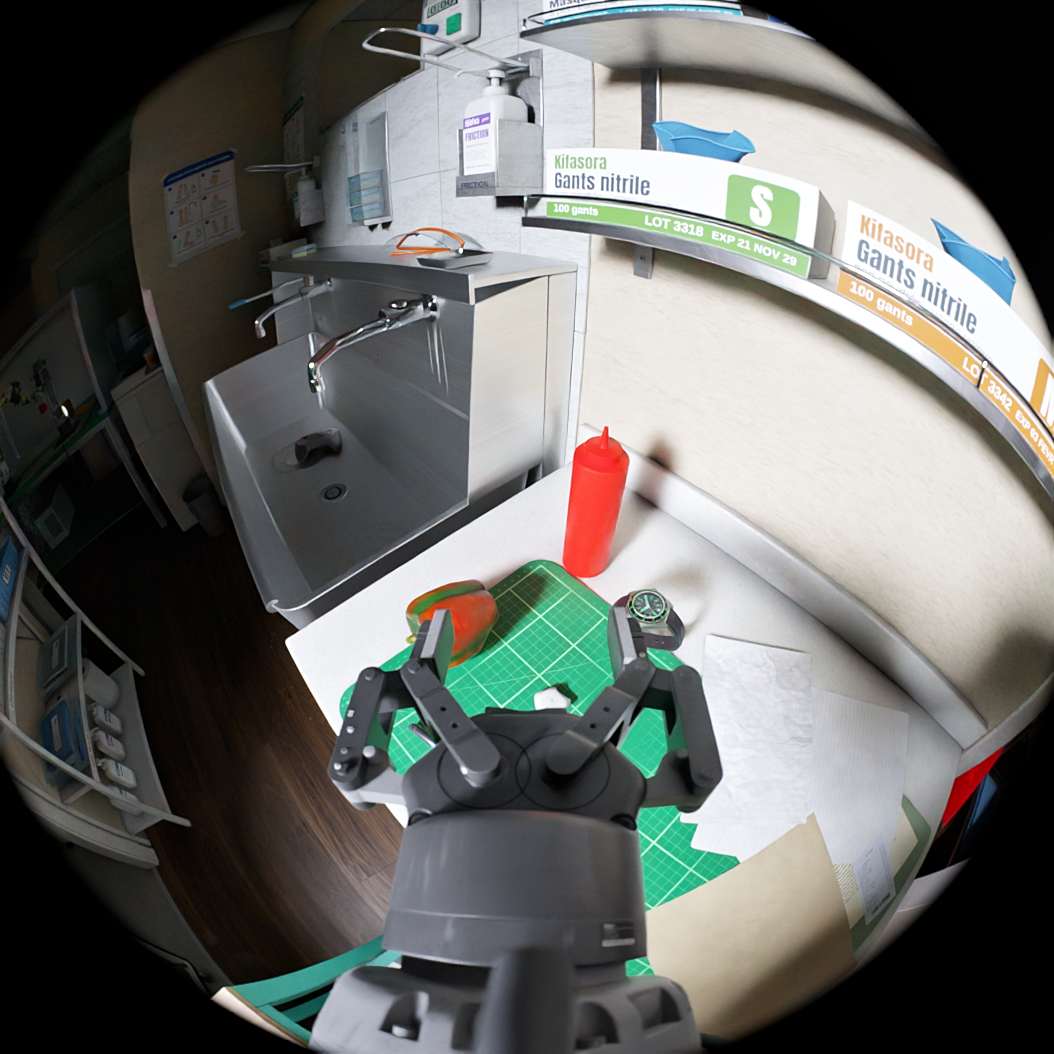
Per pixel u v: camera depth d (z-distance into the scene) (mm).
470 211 523
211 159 674
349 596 506
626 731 150
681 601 454
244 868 716
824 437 337
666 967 161
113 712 873
